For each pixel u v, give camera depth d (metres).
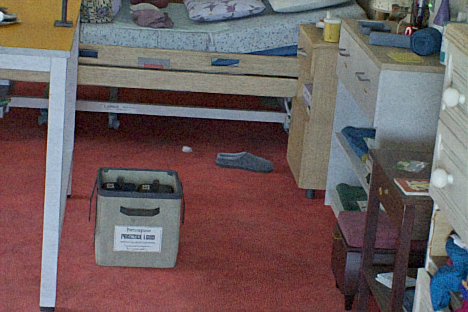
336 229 4.543
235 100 7.252
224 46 5.941
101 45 5.834
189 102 7.112
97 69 5.863
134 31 5.897
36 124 6.392
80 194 5.387
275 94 5.980
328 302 4.472
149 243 4.599
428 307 3.186
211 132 6.535
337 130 5.437
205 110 6.157
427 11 5.166
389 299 4.005
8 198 5.257
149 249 4.606
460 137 2.967
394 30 5.126
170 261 4.638
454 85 3.060
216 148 6.254
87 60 5.845
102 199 4.536
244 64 5.922
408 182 3.801
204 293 4.454
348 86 5.065
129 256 4.609
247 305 4.383
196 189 5.591
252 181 5.777
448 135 3.073
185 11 6.475
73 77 5.162
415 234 3.731
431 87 4.514
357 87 4.877
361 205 5.237
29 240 4.809
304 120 5.508
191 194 5.517
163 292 4.431
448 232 3.231
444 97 2.954
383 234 4.335
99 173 4.716
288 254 4.902
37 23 4.299
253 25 5.999
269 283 4.597
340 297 4.527
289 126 6.245
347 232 4.360
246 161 5.924
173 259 4.641
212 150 6.213
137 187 4.833
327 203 5.533
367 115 4.655
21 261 4.597
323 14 5.998
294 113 5.822
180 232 5.037
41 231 4.914
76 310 4.219
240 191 5.618
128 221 4.567
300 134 5.600
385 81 4.491
